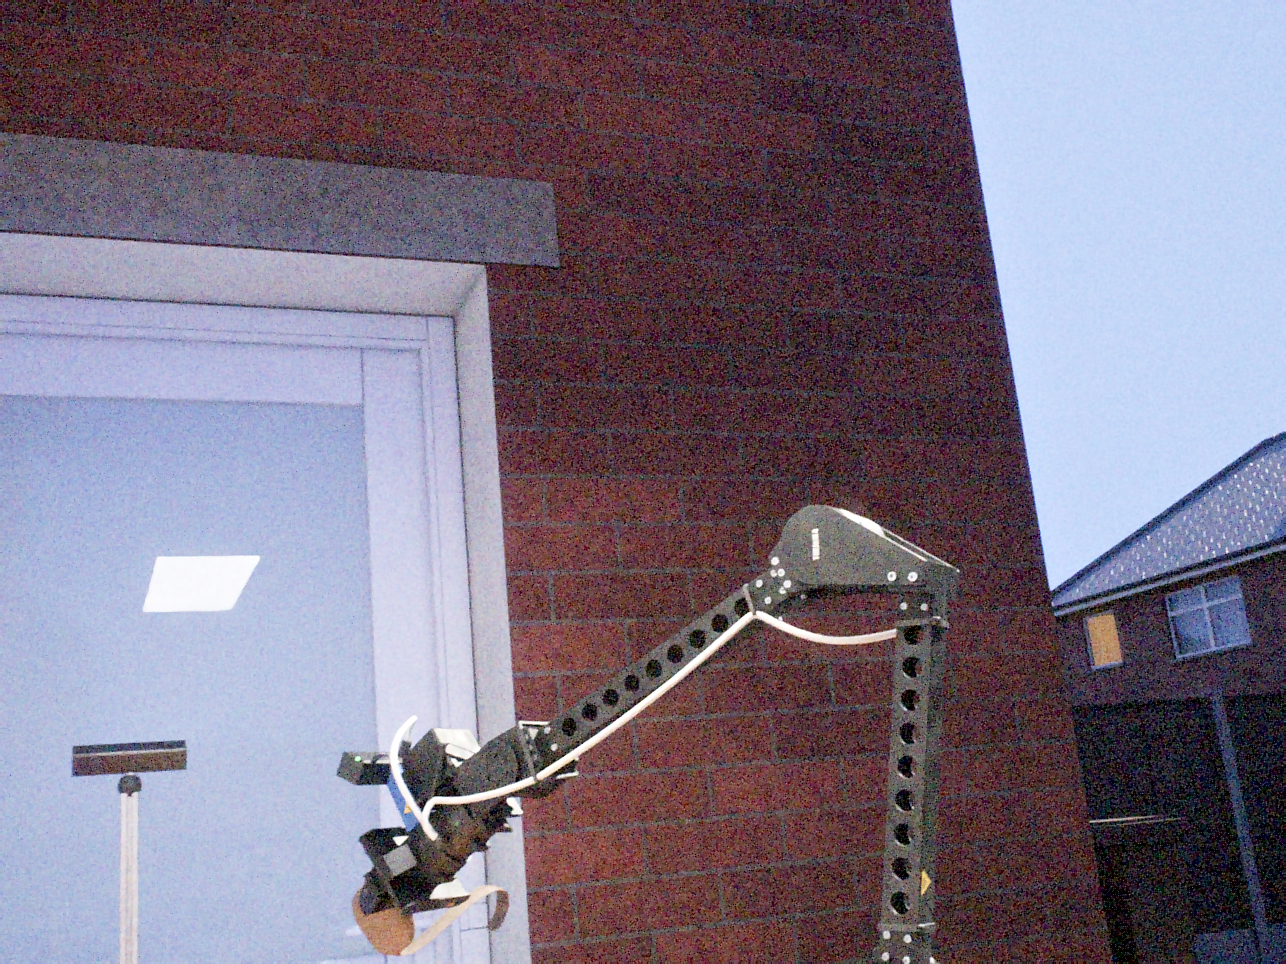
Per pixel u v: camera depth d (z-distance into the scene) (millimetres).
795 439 2278
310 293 2214
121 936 1544
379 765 1402
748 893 2035
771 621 1214
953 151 2573
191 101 2064
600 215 2263
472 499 2229
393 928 1411
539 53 2307
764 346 2306
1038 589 2369
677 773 2046
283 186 2076
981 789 2222
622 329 2219
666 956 1965
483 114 2236
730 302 2306
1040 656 2333
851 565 1158
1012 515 2393
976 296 2498
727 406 2249
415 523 2253
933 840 1133
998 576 2347
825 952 2052
